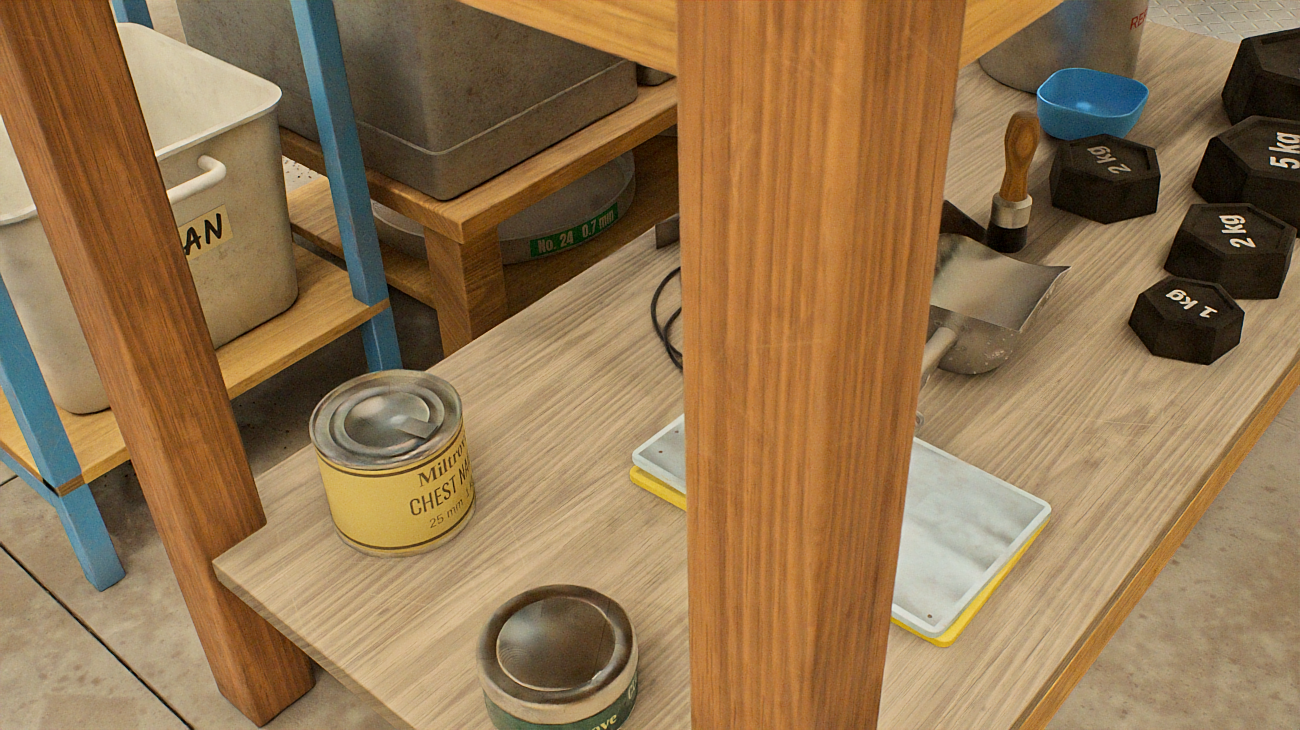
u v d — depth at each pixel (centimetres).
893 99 31.8
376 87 112.8
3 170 118.9
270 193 111.8
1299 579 106.2
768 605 42.8
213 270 110.8
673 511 89.3
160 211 73.4
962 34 33.4
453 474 85.5
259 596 84.2
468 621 82.0
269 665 95.5
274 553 87.3
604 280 112.5
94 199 69.9
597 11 37.0
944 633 79.2
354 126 110.5
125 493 119.2
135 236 72.8
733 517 41.7
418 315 140.5
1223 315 100.2
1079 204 117.8
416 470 82.6
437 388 88.1
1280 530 110.7
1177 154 127.1
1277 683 98.0
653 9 35.5
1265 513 112.4
